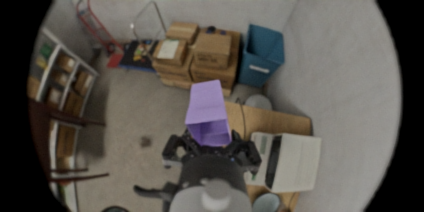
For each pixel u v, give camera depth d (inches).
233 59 43.97
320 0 17.48
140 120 54.38
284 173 12.30
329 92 16.85
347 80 12.57
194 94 10.19
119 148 49.51
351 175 7.79
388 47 4.18
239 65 63.37
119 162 47.15
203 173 4.02
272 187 11.98
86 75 53.72
